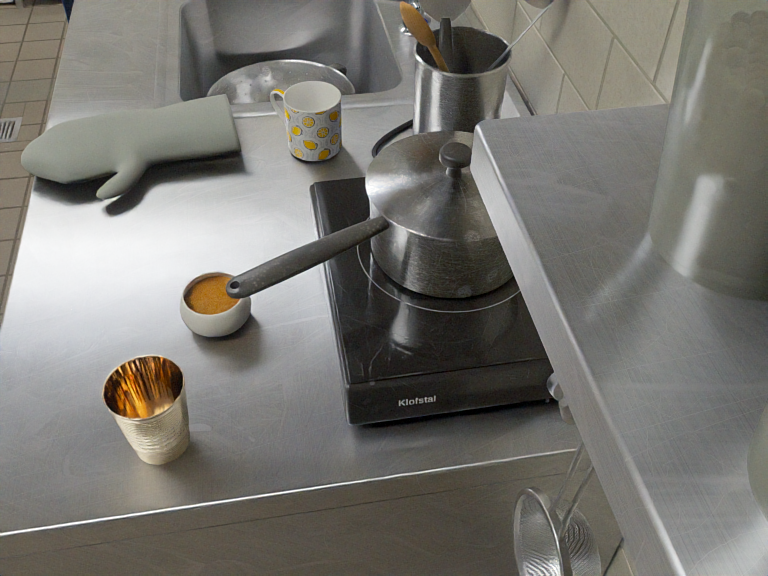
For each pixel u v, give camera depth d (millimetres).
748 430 297
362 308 823
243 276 733
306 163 1108
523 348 786
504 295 838
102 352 862
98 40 1351
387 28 1384
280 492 743
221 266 959
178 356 859
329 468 761
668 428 297
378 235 827
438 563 909
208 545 786
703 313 339
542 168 411
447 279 807
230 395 822
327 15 1532
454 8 1028
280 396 822
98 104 1210
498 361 774
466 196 792
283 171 1094
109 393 725
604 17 838
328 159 1115
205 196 1054
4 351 862
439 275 803
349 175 1089
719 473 283
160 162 1087
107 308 909
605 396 307
